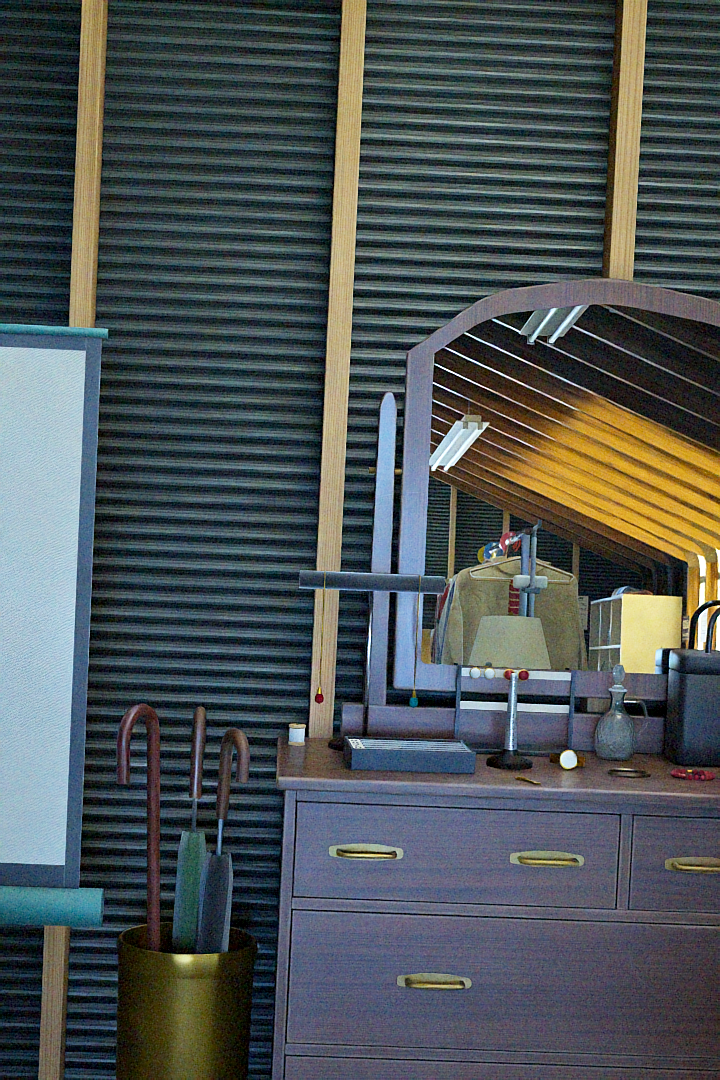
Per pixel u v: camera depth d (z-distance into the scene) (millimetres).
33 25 3662
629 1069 3197
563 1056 3192
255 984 3747
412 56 3684
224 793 3252
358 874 3168
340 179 3598
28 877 3240
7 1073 3739
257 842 3741
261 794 3738
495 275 3707
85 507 3217
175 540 3712
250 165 3681
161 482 3700
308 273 3696
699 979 3195
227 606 3718
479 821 3171
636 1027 3194
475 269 3710
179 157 3677
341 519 3625
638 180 3710
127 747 3132
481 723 3586
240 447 3706
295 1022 3174
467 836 3171
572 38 3697
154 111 3672
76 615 3224
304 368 3701
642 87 3611
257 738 3728
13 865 3238
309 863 3164
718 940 3193
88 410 3211
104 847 3725
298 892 3166
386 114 3691
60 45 3664
